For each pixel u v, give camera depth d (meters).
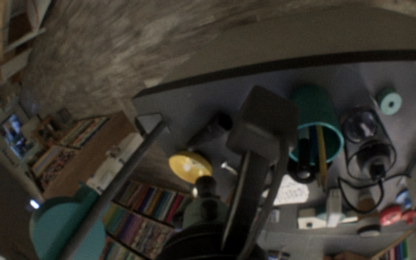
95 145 1.773
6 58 1.617
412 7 0.464
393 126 0.213
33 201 5.563
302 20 0.602
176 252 0.069
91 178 1.406
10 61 1.830
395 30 0.264
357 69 0.198
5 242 1.310
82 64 1.879
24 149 5.834
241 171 0.072
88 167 1.668
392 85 0.181
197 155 0.435
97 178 1.478
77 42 1.663
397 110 0.184
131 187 3.554
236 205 0.069
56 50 1.921
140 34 1.339
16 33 1.405
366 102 0.218
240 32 0.753
